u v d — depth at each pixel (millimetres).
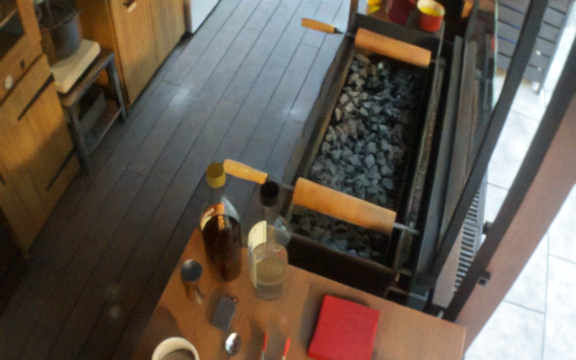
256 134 2597
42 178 2057
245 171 1296
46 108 1965
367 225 1232
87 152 2323
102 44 2338
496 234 849
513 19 2669
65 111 2414
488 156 827
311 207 1261
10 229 1931
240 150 2531
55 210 2267
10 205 1869
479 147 849
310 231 1401
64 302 1993
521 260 817
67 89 2097
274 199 819
